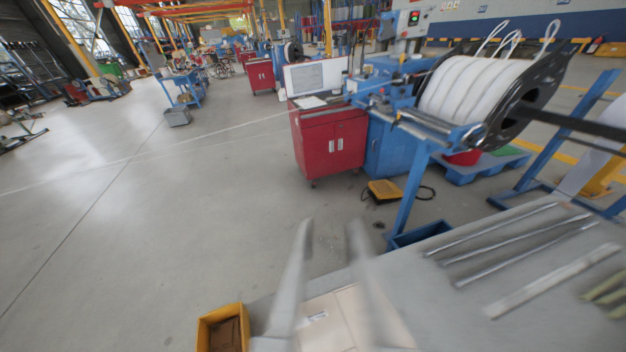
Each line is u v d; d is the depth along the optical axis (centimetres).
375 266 59.1
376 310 10.0
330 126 173.4
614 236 59.2
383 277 56.3
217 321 49.8
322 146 183.4
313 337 46.8
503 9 719.5
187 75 469.5
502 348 42.3
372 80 131.9
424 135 89.4
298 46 439.1
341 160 200.2
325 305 51.9
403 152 197.1
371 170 210.7
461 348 42.9
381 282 55.3
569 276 51.8
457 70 115.7
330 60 182.5
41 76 964.5
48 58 1028.4
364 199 188.7
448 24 911.7
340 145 191.7
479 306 48.6
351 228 16.5
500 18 733.8
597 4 536.8
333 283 56.4
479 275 53.1
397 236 125.7
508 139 113.7
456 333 45.0
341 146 189.7
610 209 127.7
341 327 47.8
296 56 449.4
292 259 13.6
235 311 49.9
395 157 197.8
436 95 125.9
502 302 48.7
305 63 177.8
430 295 51.6
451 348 43.1
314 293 54.8
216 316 48.2
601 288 48.5
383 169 203.2
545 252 57.4
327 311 50.8
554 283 50.9
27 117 404.2
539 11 638.7
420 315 48.4
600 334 42.5
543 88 96.3
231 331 47.7
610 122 113.7
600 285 49.0
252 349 8.5
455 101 115.2
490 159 199.9
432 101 128.5
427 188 194.3
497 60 104.7
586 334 42.8
